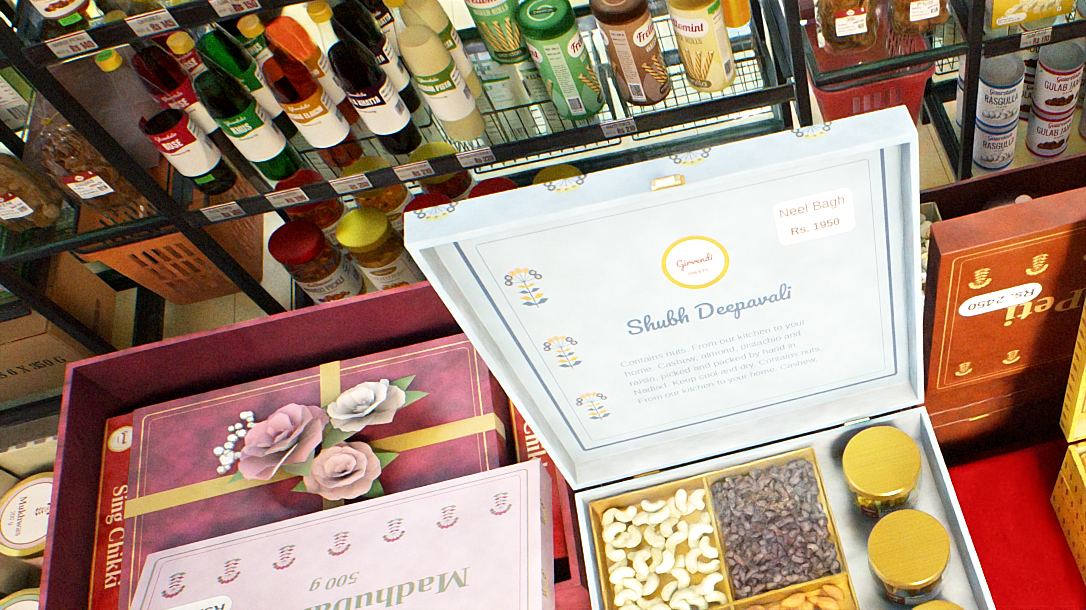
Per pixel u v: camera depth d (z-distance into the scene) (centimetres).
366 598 75.5
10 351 177.7
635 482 81.1
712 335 72.5
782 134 59.1
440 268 59.3
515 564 76.3
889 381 83.7
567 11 151.1
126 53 176.5
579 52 156.1
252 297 179.3
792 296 71.2
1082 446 84.2
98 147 143.7
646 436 81.0
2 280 159.5
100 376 93.5
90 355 186.8
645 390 75.9
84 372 92.4
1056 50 189.3
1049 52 189.1
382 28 160.9
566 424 76.8
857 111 195.9
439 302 97.3
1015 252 70.4
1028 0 170.0
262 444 83.6
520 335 67.2
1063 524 92.2
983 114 193.4
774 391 80.5
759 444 90.0
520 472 83.2
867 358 80.1
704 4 153.0
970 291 74.0
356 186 163.0
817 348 77.2
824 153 58.0
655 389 76.1
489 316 65.0
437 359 92.5
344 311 94.9
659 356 72.9
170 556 80.5
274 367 99.3
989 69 187.4
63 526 85.1
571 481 79.5
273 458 84.7
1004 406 103.5
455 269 60.9
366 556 78.4
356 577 77.0
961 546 80.6
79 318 186.2
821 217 65.4
